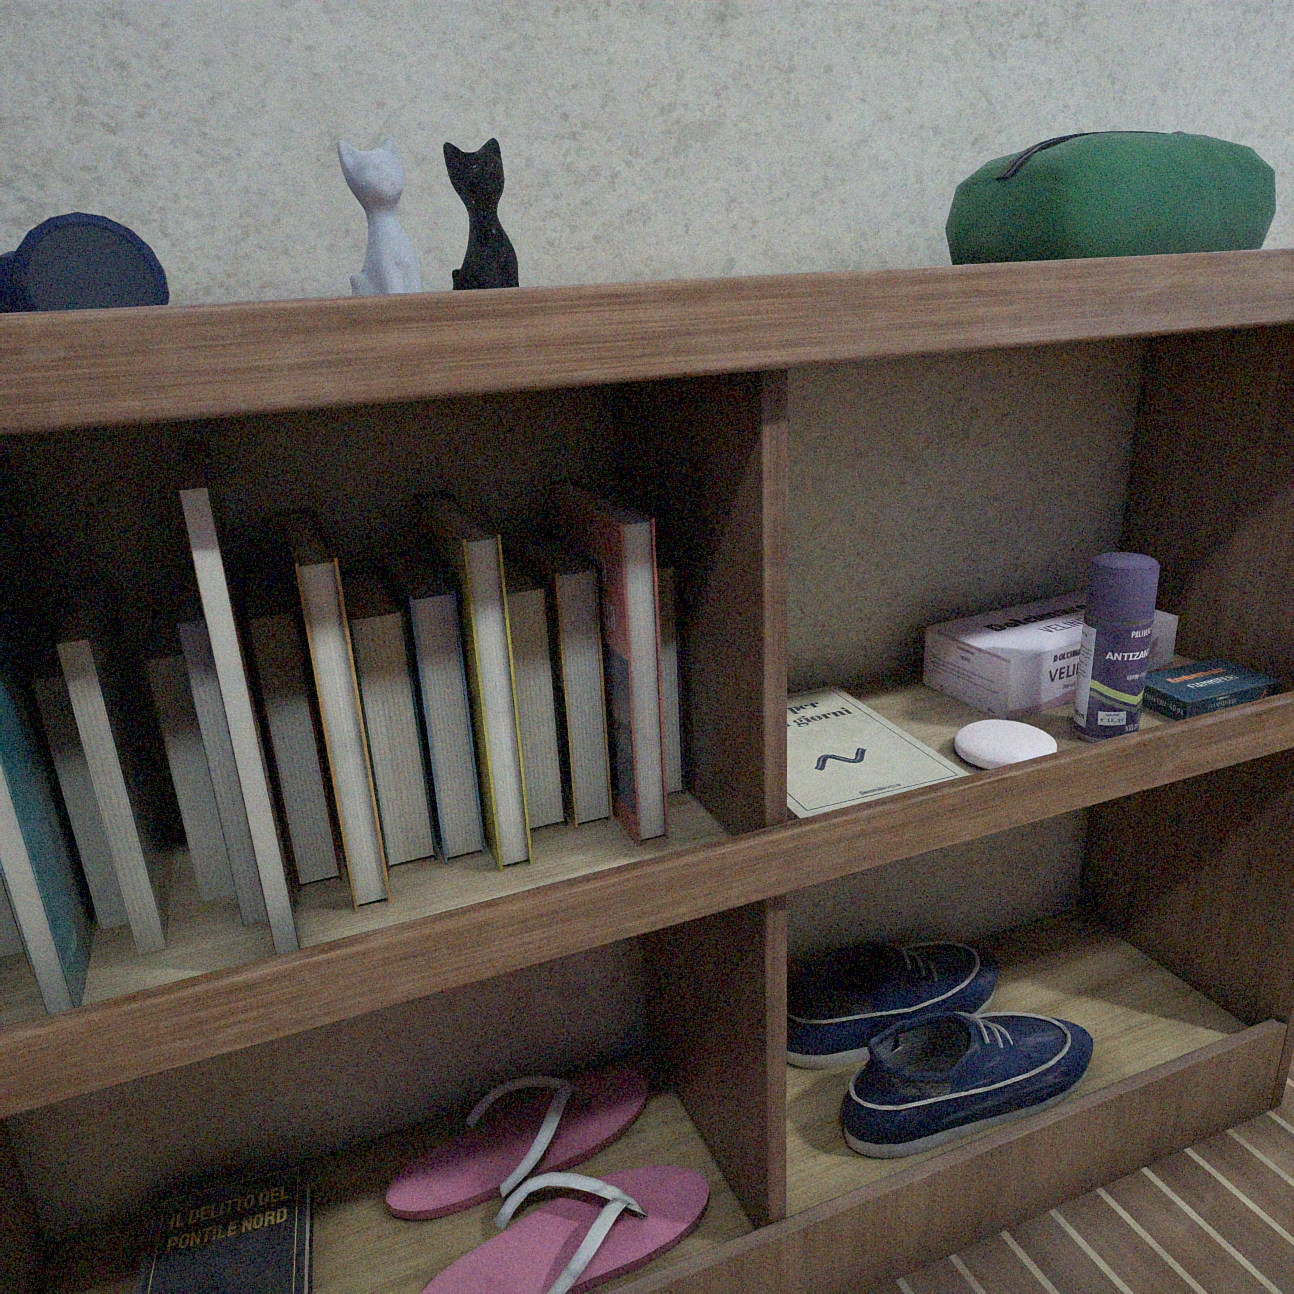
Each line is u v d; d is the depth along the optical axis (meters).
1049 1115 0.899
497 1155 0.906
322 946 0.579
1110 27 0.886
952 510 0.982
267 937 0.649
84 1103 0.833
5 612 0.588
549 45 0.721
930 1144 0.901
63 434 0.682
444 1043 0.949
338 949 0.577
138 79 0.638
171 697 0.641
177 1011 0.550
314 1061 0.903
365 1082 0.930
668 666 0.765
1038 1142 0.892
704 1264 0.779
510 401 0.788
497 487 0.805
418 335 0.479
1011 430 0.980
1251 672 0.924
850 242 0.856
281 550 0.758
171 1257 0.800
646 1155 0.915
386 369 0.478
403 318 0.474
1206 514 0.976
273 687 0.652
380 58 0.684
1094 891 1.206
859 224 0.854
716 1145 0.895
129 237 0.482
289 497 0.748
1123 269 0.622
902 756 0.811
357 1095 0.931
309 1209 0.873
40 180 0.635
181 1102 0.866
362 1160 0.926
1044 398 0.983
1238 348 0.916
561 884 0.627
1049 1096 0.935
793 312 0.548
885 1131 0.883
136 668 0.745
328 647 0.613
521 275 0.762
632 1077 0.987
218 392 0.454
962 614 1.028
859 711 0.898
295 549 0.634
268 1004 0.569
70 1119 0.833
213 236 0.679
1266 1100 1.019
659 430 0.735
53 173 0.636
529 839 0.709
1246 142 0.980
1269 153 0.995
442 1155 0.909
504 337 0.494
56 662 0.633
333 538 0.769
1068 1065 0.941
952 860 1.132
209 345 0.447
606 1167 0.905
